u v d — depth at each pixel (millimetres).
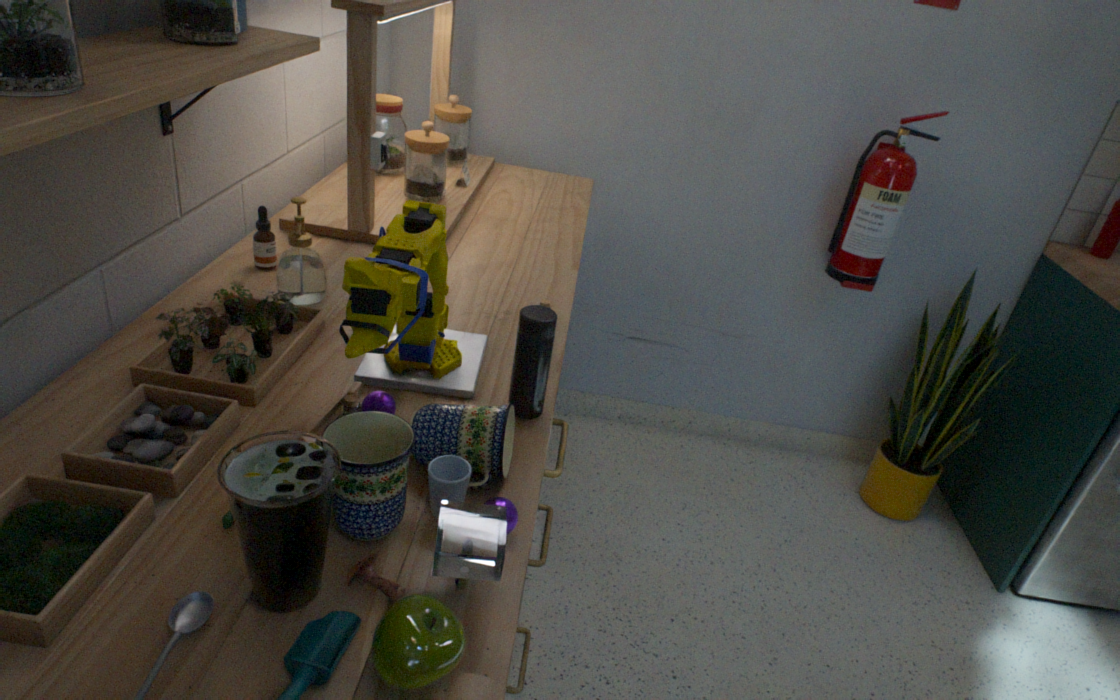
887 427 2579
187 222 1179
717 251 2311
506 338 1173
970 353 2070
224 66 860
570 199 1837
